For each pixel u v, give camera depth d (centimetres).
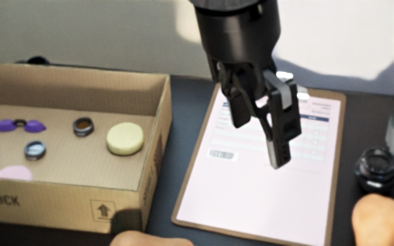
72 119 107.5
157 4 124.8
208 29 55.2
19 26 134.3
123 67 135.8
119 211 87.0
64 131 105.4
